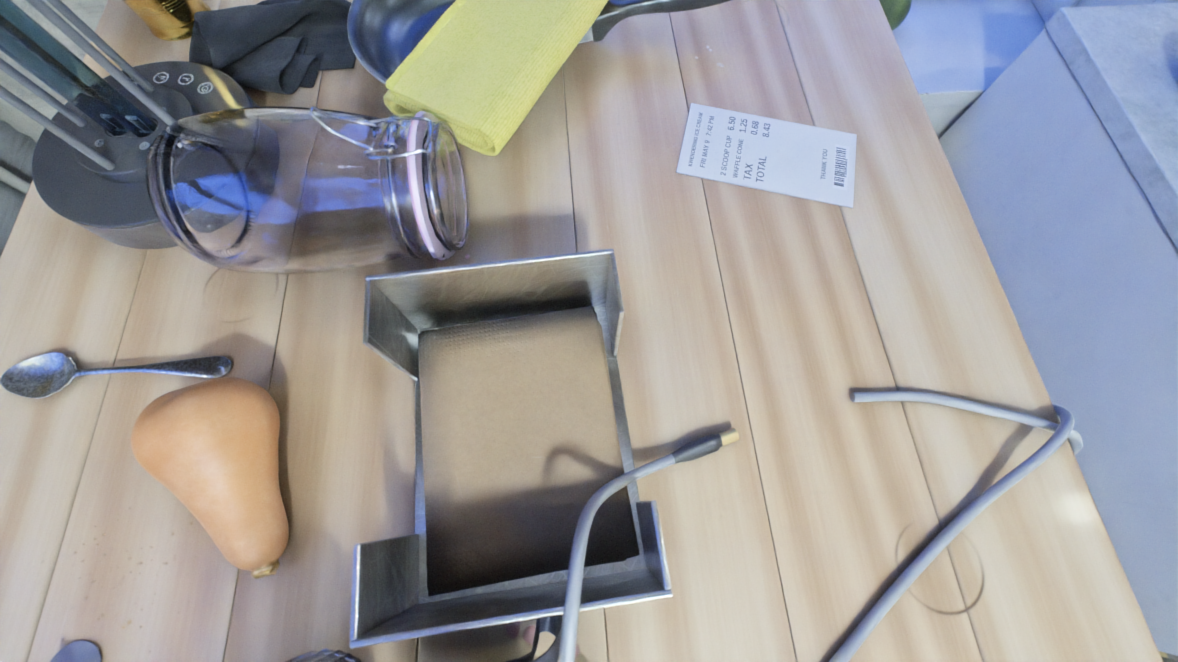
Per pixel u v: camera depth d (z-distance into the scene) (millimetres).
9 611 278
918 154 414
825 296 362
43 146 356
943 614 287
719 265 371
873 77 445
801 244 379
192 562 289
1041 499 312
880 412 331
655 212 387
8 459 309
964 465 319
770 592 290
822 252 376
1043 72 738
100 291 352
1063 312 734
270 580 287
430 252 302
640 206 389
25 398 323
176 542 293
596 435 304
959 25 907
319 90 428
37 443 313
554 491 291
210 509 261
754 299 360
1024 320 799
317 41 446
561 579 286
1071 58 693
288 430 319
